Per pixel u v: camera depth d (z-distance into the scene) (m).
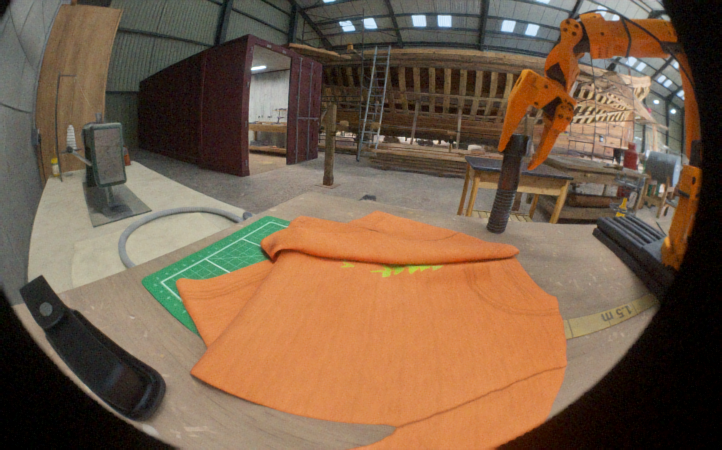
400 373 0.063
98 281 0.082
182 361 0.053
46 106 0.438
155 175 0.748
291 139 4.591
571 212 1.433
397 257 0.167
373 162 4.634
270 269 0.158
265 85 5.997
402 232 0.237
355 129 10.220
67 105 0.577
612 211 1.142
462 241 0.207
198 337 0.077
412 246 0.182
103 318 0.052
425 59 5.115
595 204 1.346
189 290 0.106
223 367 0.051
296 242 0.167
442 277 0.143
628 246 0.070
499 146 0.201
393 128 9.364
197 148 3.983
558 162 1.622
